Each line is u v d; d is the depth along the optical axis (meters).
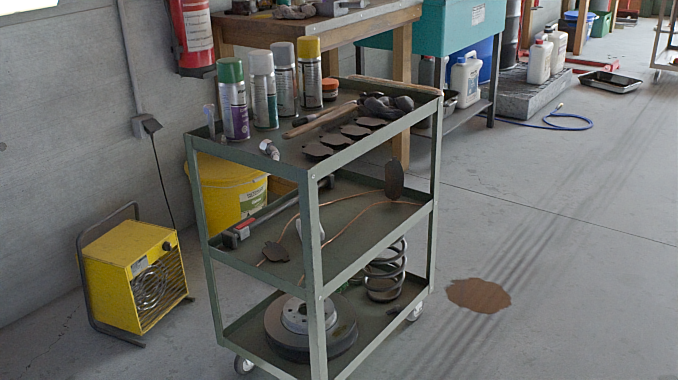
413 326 1.951
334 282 1.399
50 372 1.796
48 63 1.906
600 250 2.323
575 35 5.090
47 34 1.879
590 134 3.448
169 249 1.917
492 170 3.036
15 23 1.788
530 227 2.504
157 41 2.231
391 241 1.589
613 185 2.836
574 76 4.560
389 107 1.581
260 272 1.442
